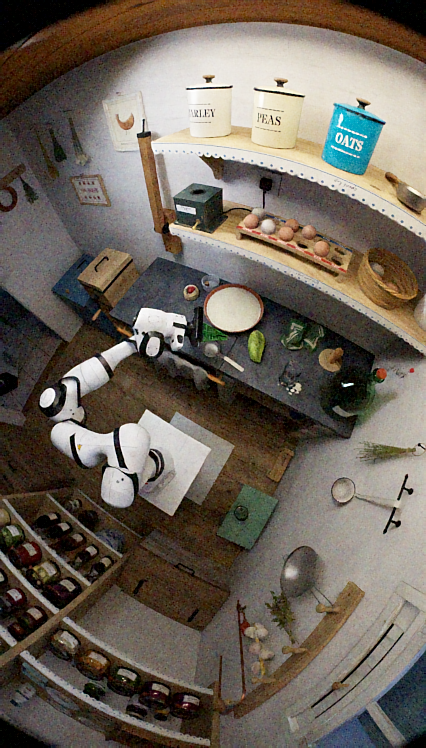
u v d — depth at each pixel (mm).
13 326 2059
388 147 277
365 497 581
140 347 755
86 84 240
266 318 1085
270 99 215
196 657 718
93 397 1831
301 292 967
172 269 1180
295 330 1007
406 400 632
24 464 1191
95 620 686
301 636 393
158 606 1024
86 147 565
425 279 545
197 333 771
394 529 407
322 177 315
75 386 693
